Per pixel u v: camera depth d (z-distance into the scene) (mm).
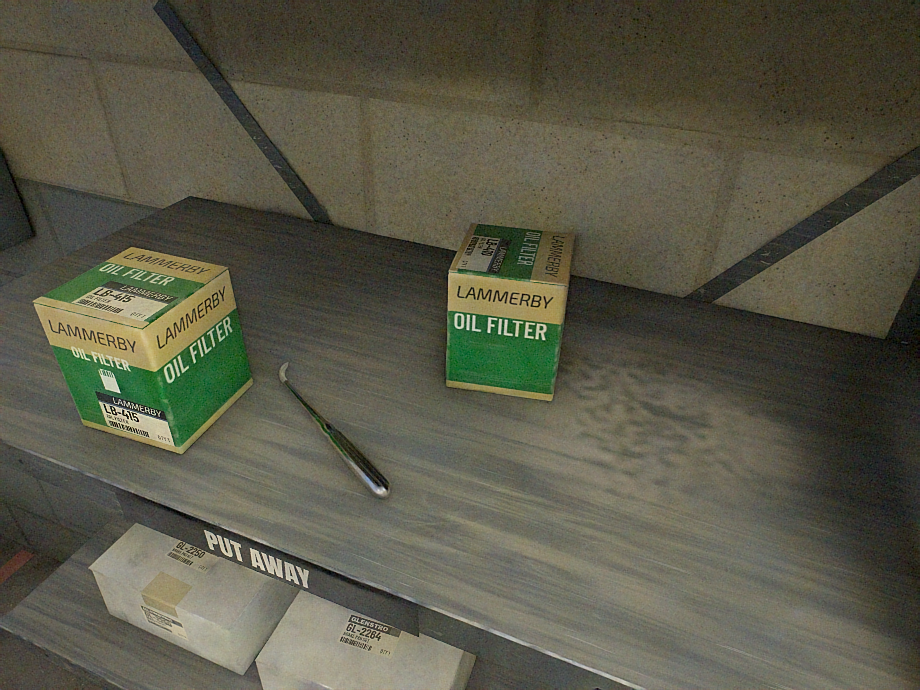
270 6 720
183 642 749
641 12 585
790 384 582
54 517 1723
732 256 671
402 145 748
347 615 702
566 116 661
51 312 447
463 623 386
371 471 463
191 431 494
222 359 513
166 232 806
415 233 805
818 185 605
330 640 678
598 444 511
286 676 654
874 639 381
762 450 510
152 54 814
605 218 701
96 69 863
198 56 782
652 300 698
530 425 527
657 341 633
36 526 1804
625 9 588
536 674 385
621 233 704
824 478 487
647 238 696
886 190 580
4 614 1742
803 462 500
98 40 834
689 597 400
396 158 759
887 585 411
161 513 451
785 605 398
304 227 828
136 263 497
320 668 654
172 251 764
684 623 386
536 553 424
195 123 845
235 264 742
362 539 430
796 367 603
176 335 457
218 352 506
